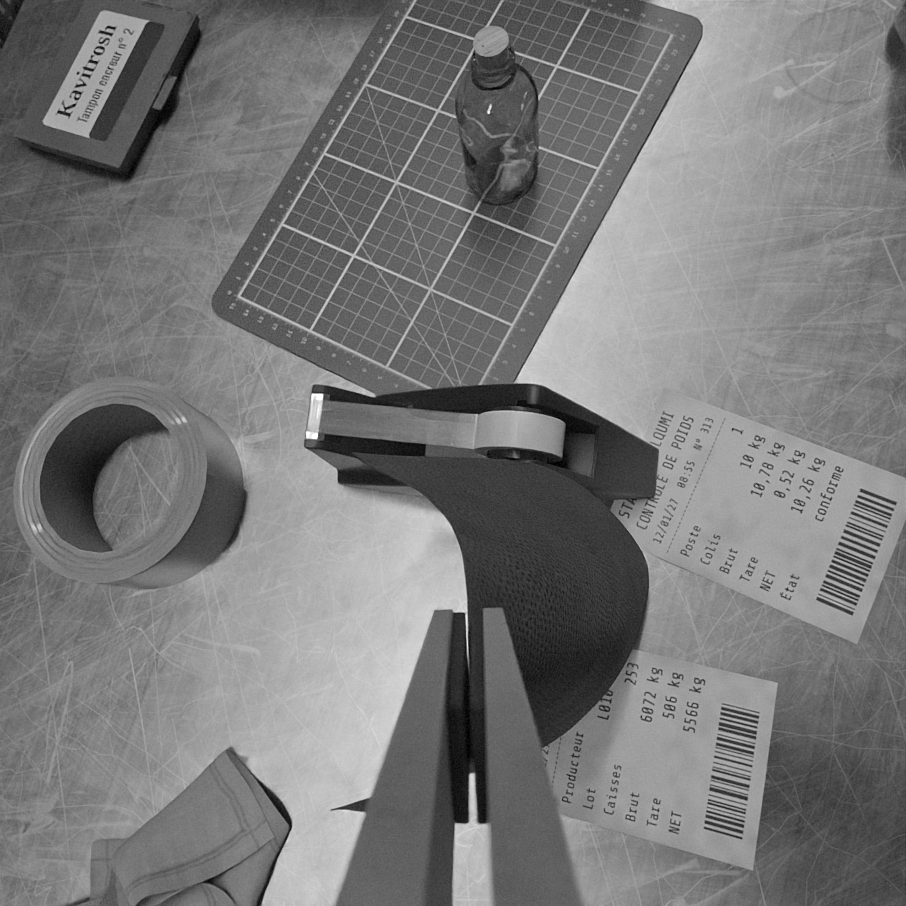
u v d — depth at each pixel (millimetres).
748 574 356
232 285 443
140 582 382
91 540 408
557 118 426
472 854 353
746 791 336
